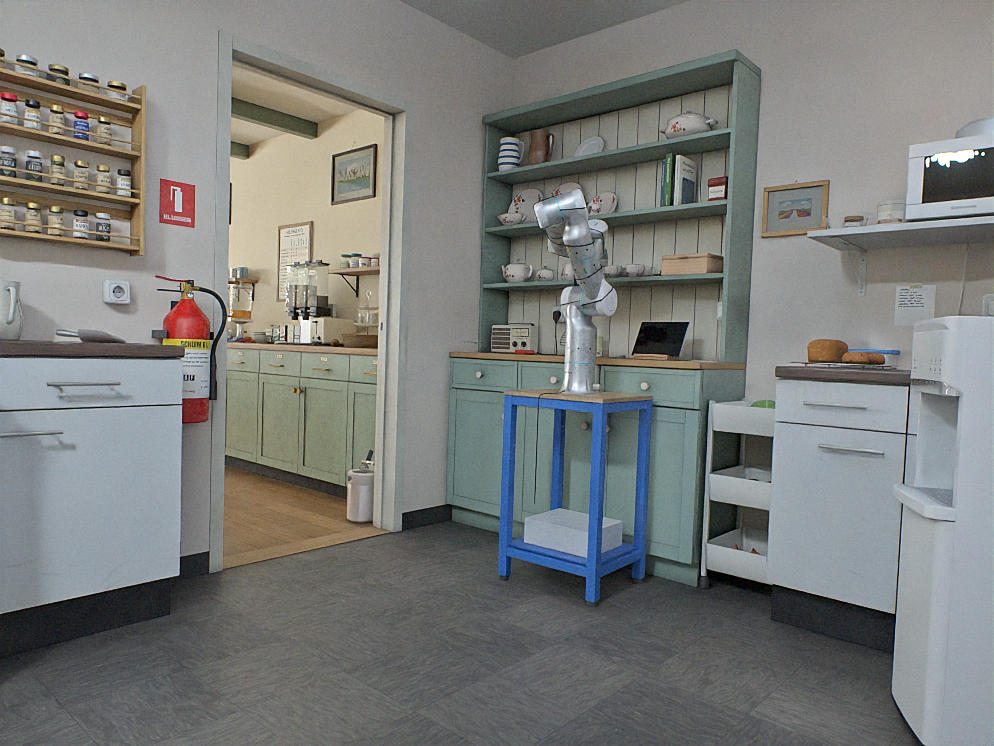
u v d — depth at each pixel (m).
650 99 3.295
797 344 2.910
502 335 3.754
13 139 2.209
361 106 3.291
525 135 3.851
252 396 4.735
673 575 2.869
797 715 1.823
